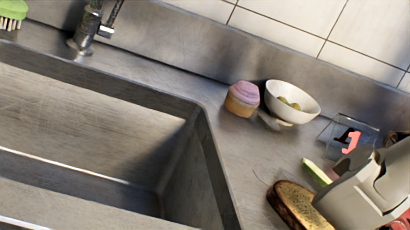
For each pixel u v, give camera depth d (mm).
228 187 1018
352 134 1244
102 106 1196
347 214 908
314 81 1369
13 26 1145
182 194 1193
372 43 1366
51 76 1149
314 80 1368
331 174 1200
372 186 869
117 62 1216
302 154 1219
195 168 1171
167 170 1281
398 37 1368
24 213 767
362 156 896
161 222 867
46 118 1190
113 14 1173
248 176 1066
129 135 1234
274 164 1139
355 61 1380
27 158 1216
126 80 1176
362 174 865
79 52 1175
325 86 1379
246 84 1232
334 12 1317
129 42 1263
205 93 1264
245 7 1283
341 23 1332
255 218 970
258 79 1346
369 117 1435
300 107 1310
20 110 1174
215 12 1278
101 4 1157
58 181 1199
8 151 1206
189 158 1212
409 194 887
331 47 1355
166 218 1234
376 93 1408
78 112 1194
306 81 1366
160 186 1296
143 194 1279
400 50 1384
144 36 1261
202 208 1092
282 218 997
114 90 1182
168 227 864
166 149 1262
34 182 1166
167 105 1214
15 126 1187
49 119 1192
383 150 892
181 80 1268
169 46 1280
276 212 1009
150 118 1224
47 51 1135
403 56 1393
